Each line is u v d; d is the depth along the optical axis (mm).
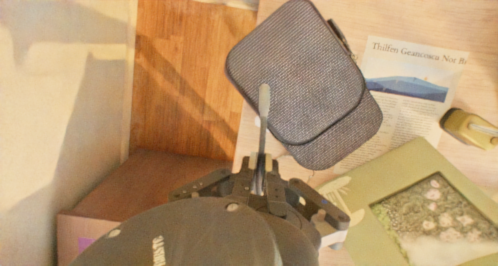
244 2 991
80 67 747
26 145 584
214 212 90
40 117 615
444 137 400
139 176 933
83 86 777
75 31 698
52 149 677
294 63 315
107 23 859
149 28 1058
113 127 1023
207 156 1186
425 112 391
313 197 226
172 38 1067
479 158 408
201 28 1059
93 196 778
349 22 362
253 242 75
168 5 1038
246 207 88
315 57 313
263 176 261
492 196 410
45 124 636
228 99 1125
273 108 328
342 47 312
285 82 320
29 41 549
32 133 597
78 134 789
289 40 309
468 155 407
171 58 1086
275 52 313
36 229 657
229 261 71
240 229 80
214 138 1166
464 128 354
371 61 373
